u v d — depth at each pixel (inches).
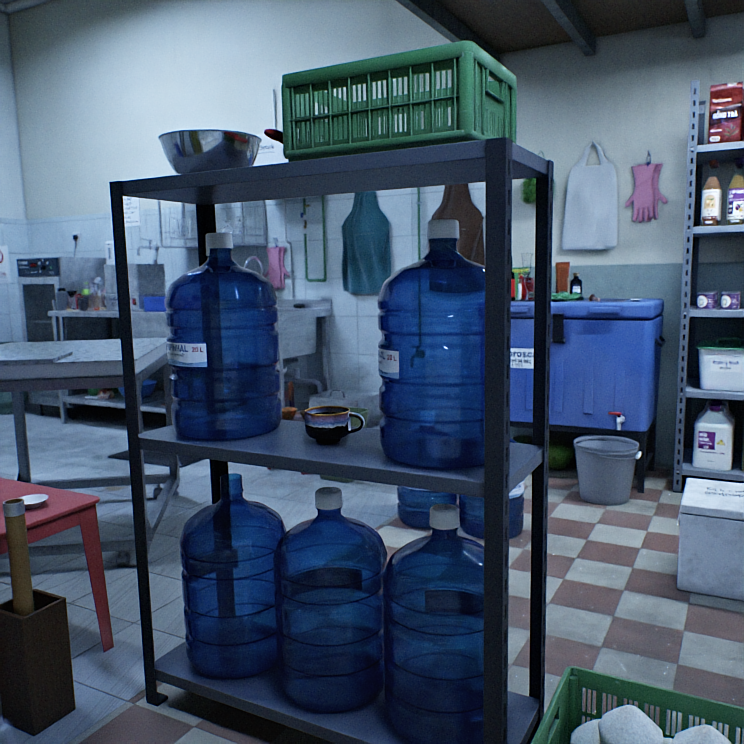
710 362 128.67
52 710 67.13
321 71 52.24
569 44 147.56
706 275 141.13
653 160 142.90
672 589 92.88
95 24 210.52
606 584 94.74
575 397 136.19
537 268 58.24
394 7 164.88
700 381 130.73
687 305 127.42
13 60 229.84
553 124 151.30
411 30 163.66
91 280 215.28
